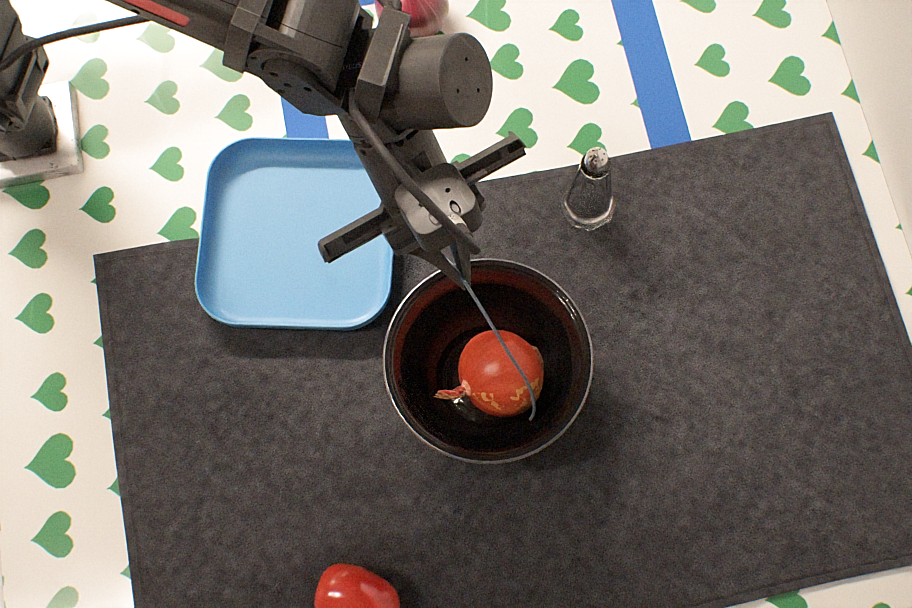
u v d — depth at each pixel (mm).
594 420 1011
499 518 988
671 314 1038
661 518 985
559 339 993
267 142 1079
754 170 1077
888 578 969
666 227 1062
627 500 990
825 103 1099
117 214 1085
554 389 996
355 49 792
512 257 1058
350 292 1050
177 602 975
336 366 1032
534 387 959
